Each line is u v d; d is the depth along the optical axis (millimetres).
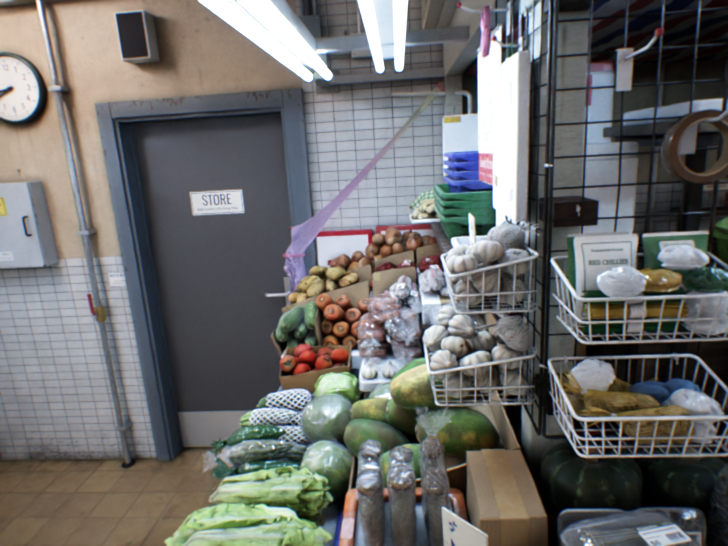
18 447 3205
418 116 2554
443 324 1001
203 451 3196
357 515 967
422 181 2630
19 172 2771
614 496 837
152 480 2936
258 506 1047
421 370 1140
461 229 1586
